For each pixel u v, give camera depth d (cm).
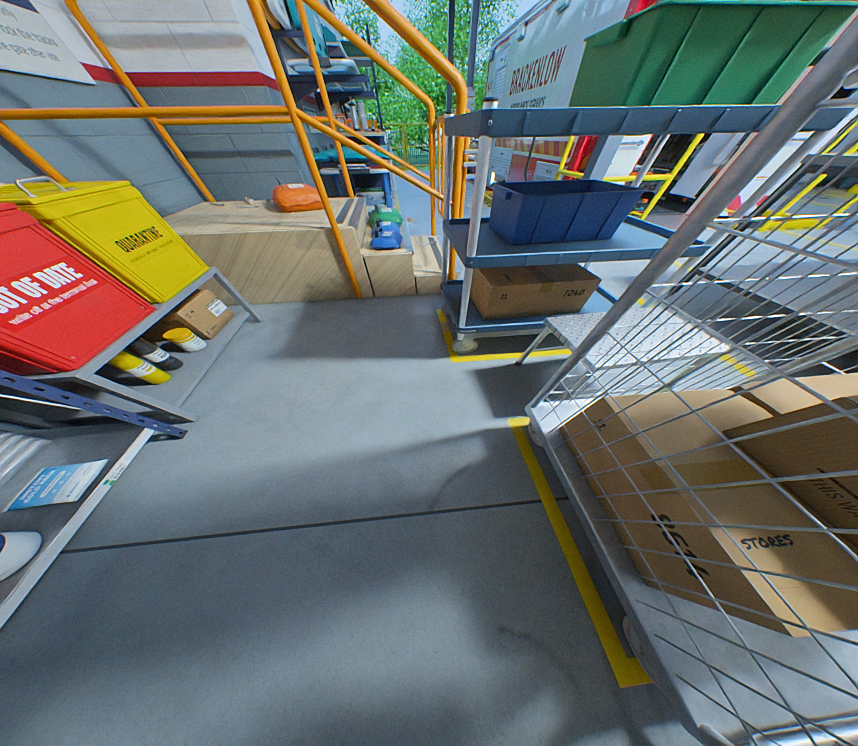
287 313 150.1
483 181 55.0
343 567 61.9
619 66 52.4
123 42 124.3
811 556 31.3
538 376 108.9
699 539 34.8
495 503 72.1
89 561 63.5
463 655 51.3
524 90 314.8
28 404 85.3
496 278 95.4
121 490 76.2
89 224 70.7
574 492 57.0
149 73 133.3
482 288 100.3
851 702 35.8
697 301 153.7
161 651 52.2
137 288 82.9
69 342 63.4
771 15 44.7
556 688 48.1
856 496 31.1
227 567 62.2
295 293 154.3
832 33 47.3
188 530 68.2
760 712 35.3
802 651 39.3
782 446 36.8
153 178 140.4
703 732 33.8
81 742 44.5
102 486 65.7
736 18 44.6
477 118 48.3
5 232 55.4
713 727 34.4
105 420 95.1
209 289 146.1
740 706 35.7
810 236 240.0
